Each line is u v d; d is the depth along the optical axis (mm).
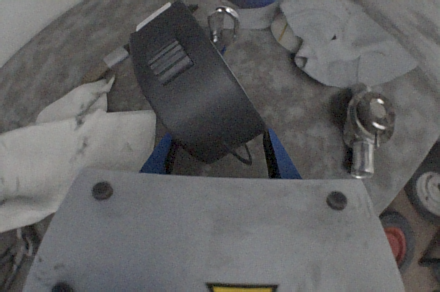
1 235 233
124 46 321
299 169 251
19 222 211
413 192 968
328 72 292
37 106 311
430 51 761
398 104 273
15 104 320
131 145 271
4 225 204
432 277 847
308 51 263
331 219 56
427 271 870
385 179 238
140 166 247
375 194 233
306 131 266
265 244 51
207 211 58
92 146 266
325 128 266
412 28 786
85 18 383
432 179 850
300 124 270
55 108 281
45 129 248
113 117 269
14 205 209
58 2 380
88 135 264
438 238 930
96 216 54
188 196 62
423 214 940
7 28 327
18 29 352
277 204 61
